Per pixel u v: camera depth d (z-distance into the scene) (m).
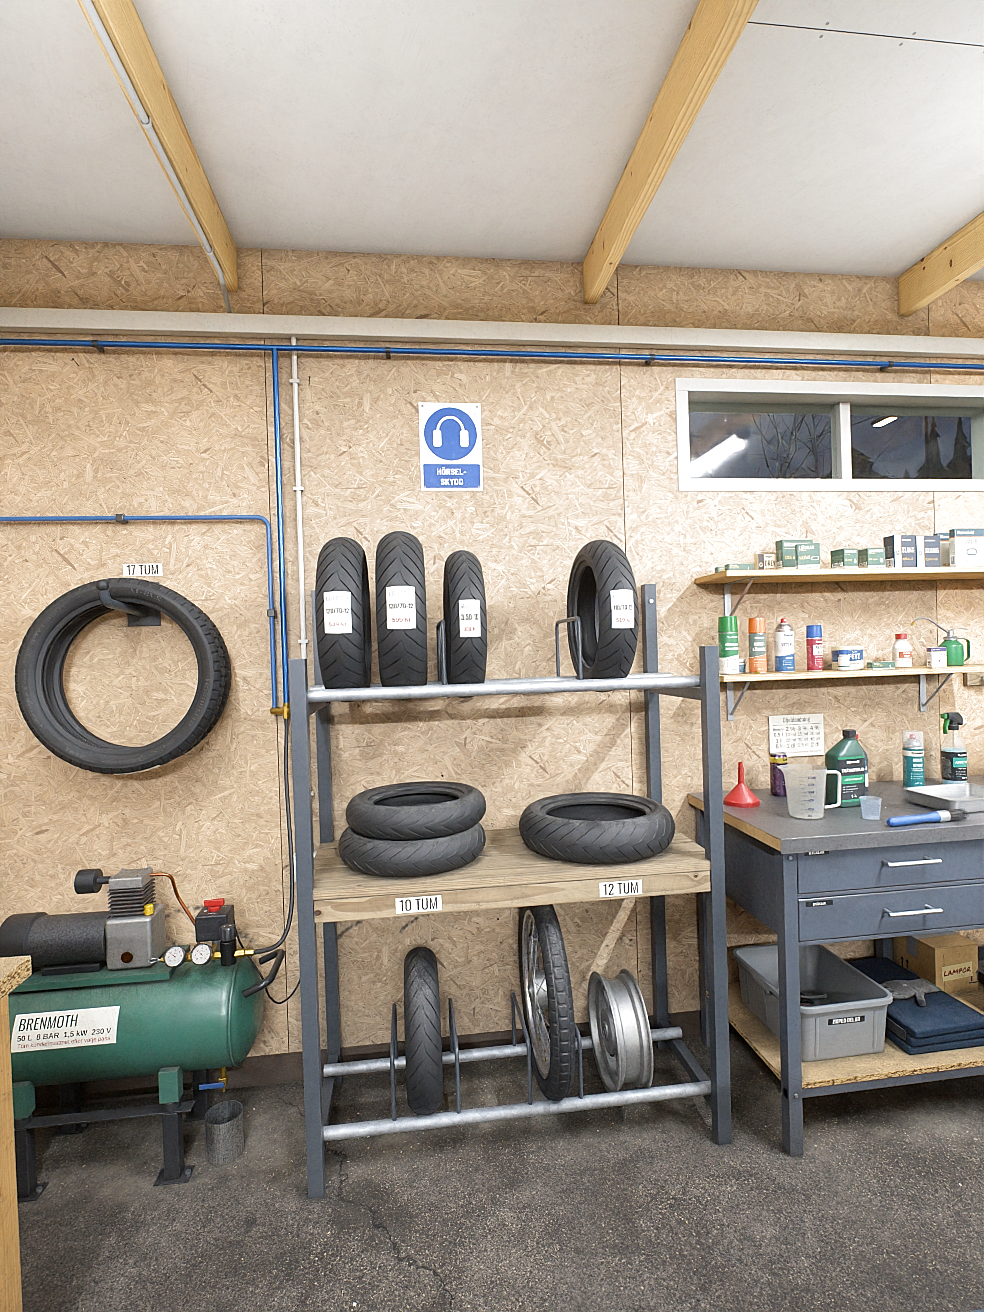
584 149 1.782
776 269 2.384
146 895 1.906
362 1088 2.152
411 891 1.747
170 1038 1.778
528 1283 1.466
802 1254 1.513
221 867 2.162
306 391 2.188
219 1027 1.796
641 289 2.331
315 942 1.730
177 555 2.140
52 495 2.091
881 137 1.768
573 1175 1.766
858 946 2.449
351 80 1.544
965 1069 1.874
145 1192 1.751
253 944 2.176
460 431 2.251
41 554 2.088
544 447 2.290
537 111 1.651
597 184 1.919
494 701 2.273
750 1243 1.546
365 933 2.221
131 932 1.849
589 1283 1.461
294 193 1.916
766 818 1.981
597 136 1.738
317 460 2.194
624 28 1.434
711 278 2.364
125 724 2.122
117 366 2.113
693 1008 2.369
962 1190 1.673
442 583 2.248
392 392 2.224
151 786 2.133
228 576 2.160
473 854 1.870
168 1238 1.608
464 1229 1.610
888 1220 1.594
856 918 1.823
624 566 1.829
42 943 1.814
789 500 2.405
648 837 1.846
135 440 2.122
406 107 1.626
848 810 2.042
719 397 2.425
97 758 1.898
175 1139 1.785
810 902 1.805
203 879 2.155
